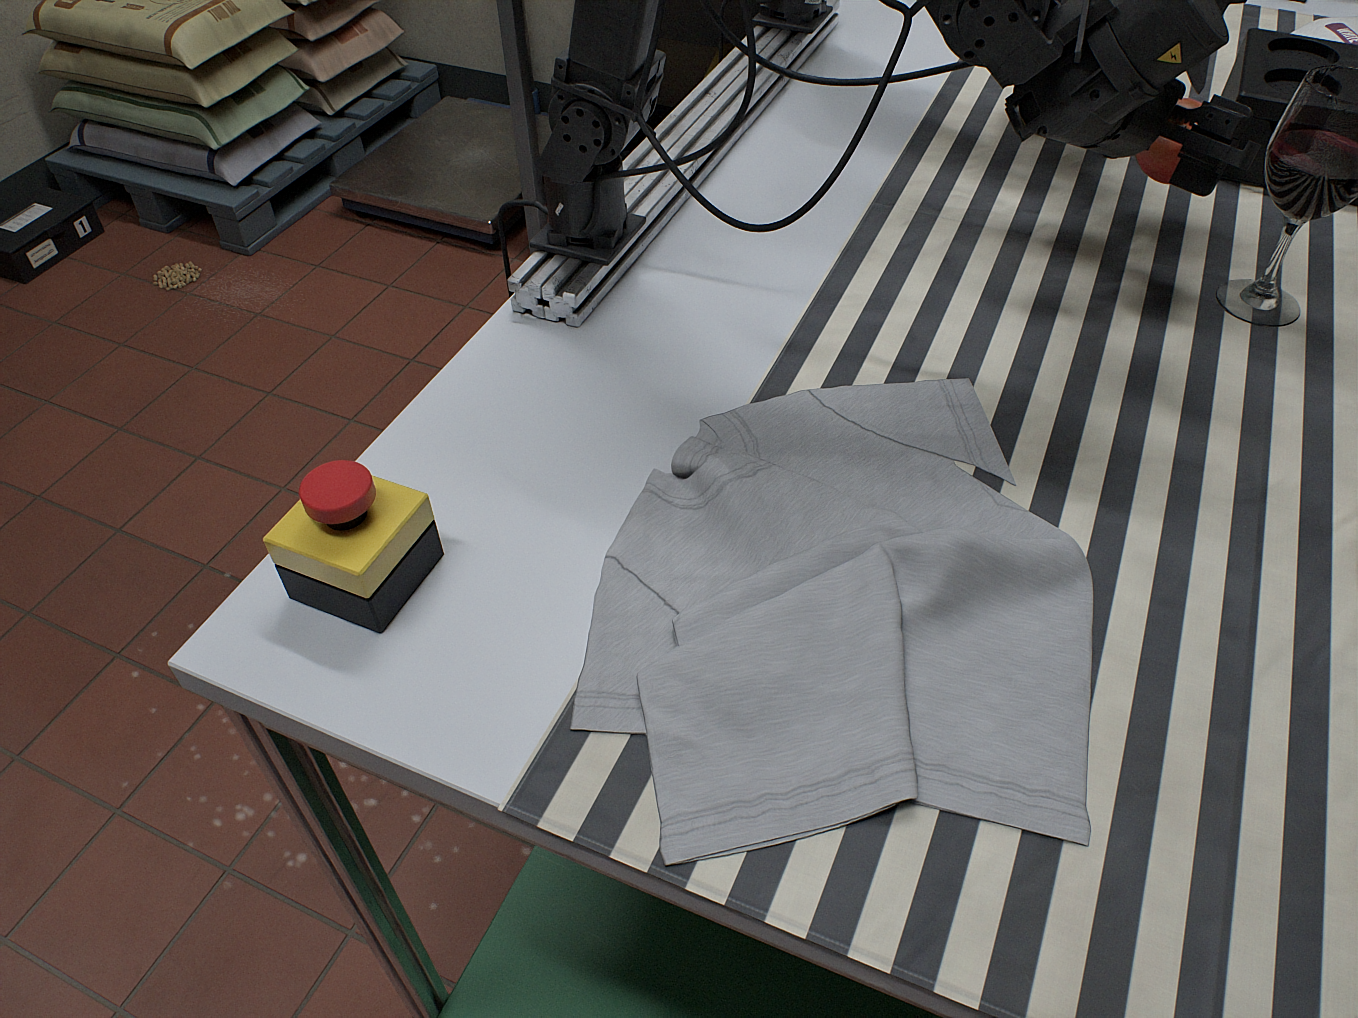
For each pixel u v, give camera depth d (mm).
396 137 2566
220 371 2091
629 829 515
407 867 1365
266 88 2357
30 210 2377
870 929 479
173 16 2134
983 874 497
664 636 594
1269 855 500
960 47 612
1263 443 703
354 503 565
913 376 756
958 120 1033
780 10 1112
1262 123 904
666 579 623
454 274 2318
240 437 1952
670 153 930
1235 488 674
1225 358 767
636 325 803
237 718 633
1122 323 798
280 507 1824
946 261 858
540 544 648
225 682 579
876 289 832
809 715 554
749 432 712
